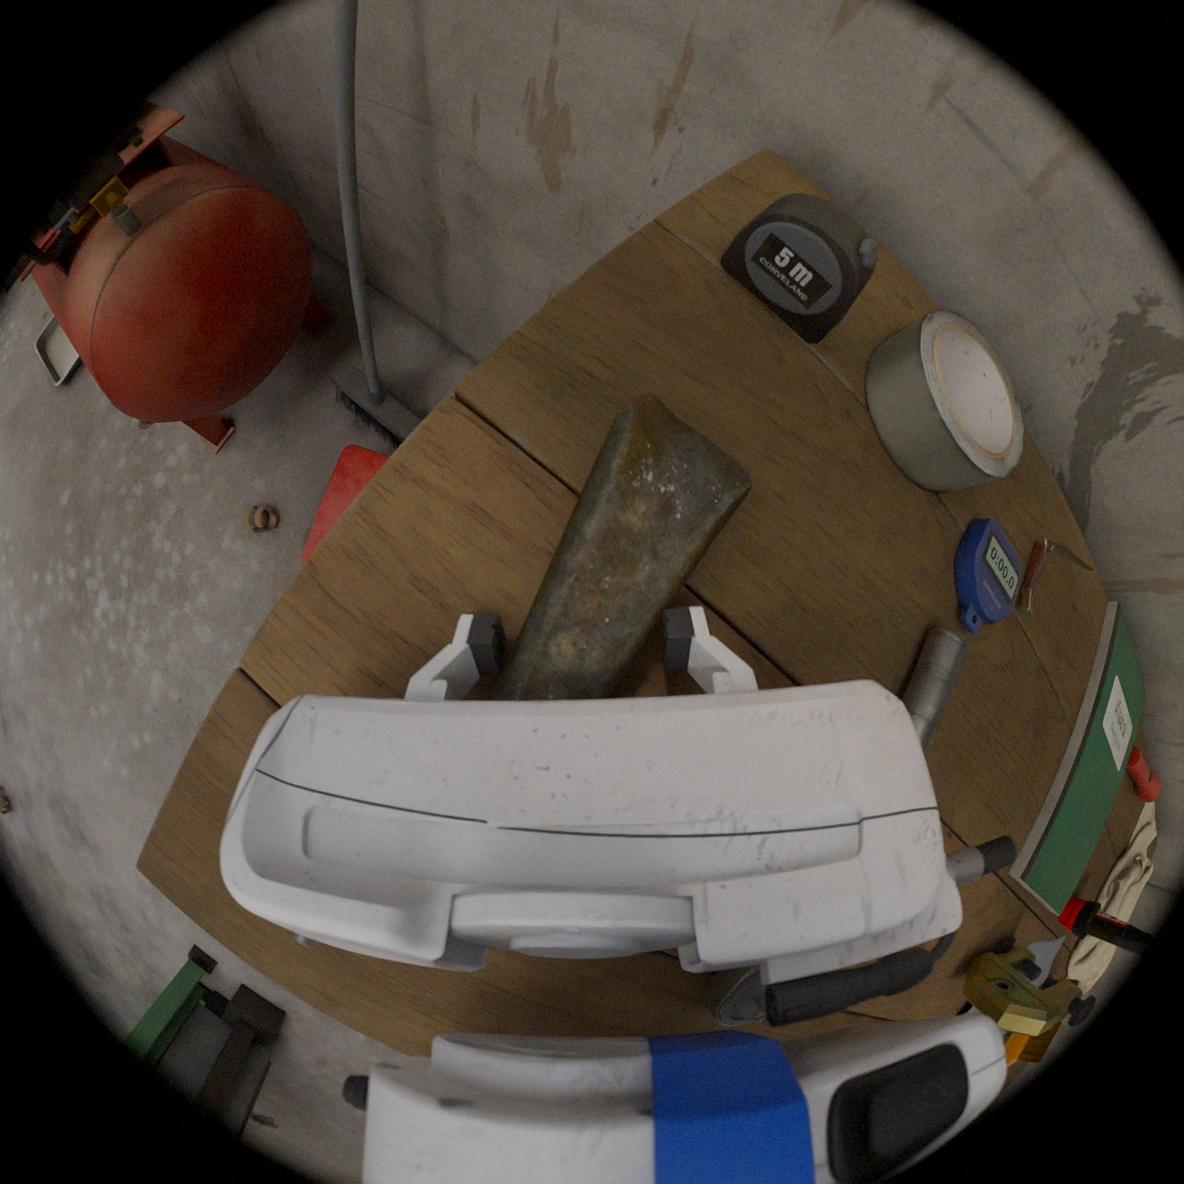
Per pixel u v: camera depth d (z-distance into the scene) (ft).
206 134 1.932
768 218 0.558
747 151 0.867
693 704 0.415
